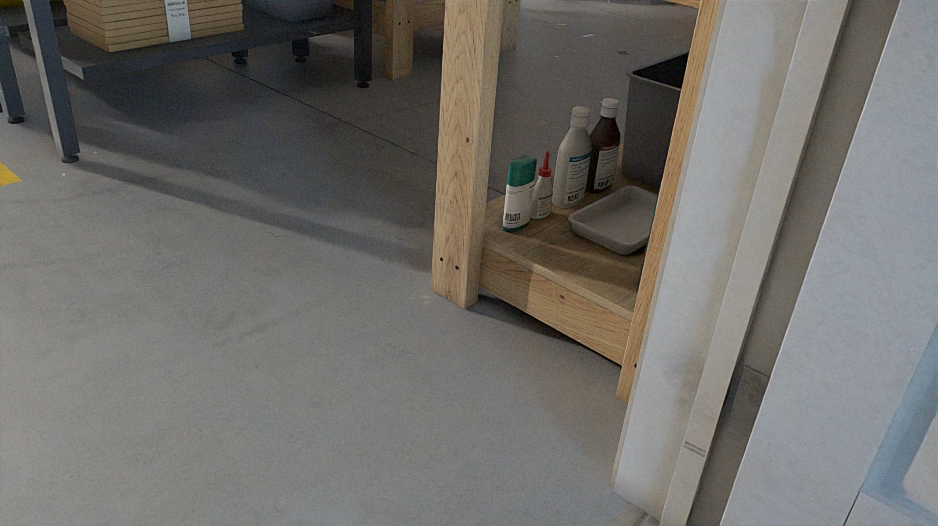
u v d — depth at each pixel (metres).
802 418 0.790
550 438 1.166
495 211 1.482
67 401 1.166
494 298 1.479
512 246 1.371
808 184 0.747
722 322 0.854
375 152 2.031
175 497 1.026
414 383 1.253
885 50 0.624
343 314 1.403
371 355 1.307
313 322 1.376
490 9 1.164
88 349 1.273
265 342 1.319
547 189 1.442
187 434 1.124
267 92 2.365
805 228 0.764
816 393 0.770
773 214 0.770
